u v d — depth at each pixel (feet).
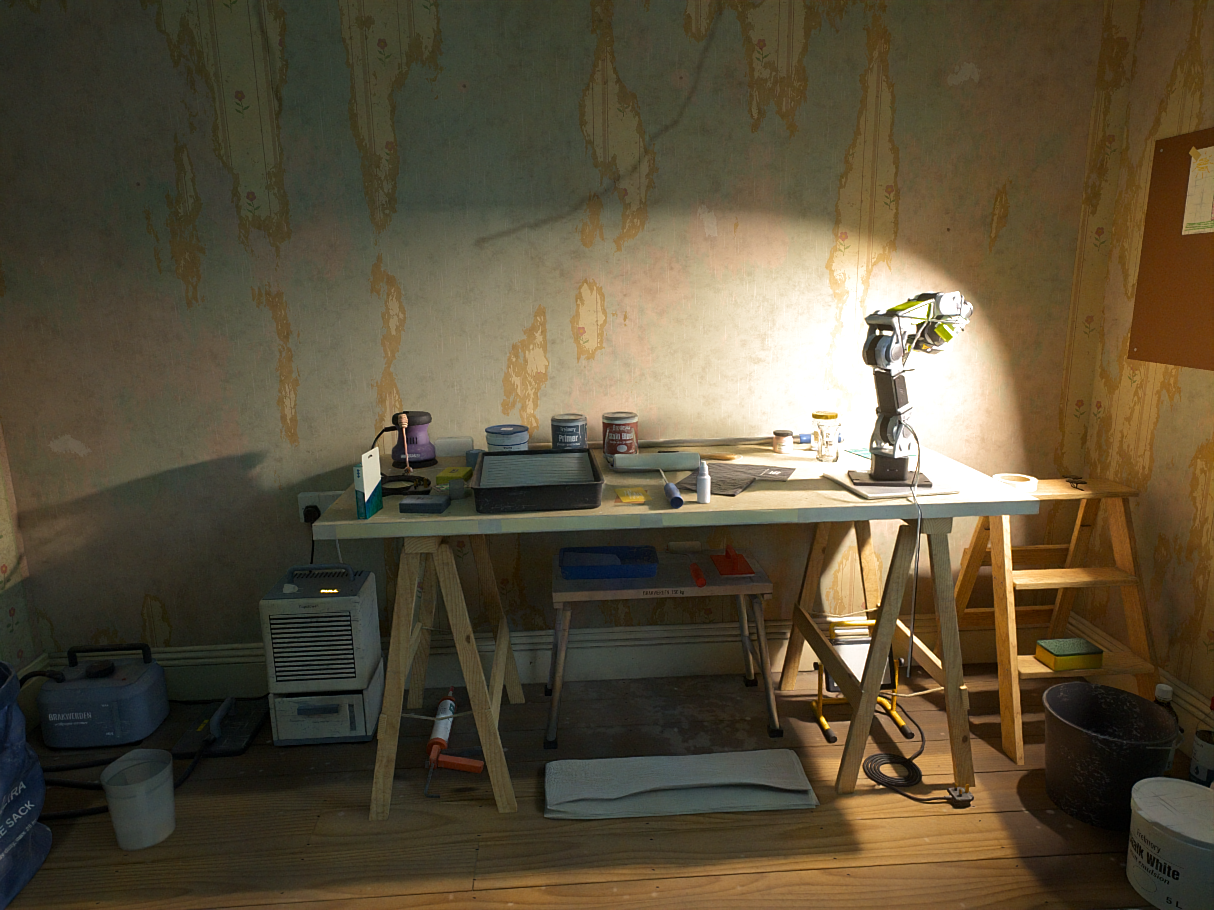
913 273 7.937
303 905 5.607
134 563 8.062
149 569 8.085
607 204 7.607
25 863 5.786
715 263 7.791
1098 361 8.216
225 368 7.707
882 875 5.788
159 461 7.859
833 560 8.545
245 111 7.233
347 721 7.443
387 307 7.681
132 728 7.511
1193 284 6.958
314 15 7.102
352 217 7.485
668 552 7.894
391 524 5.664
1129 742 5.964
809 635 7.745
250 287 7.562
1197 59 6.884
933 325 6.426
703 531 8.380
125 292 7.500
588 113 7.422
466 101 7.332
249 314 7.614
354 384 7.819
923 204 7.798
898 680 8.526
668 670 8.619
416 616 8.378
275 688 7.324
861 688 6.514
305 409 7.840
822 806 6.539
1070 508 8.591
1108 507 7.613
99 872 5.966
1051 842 6.099
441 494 6.365
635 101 7.426
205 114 7.218
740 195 7.668
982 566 8.672
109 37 7.038
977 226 7.878
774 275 7.853
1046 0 7.470
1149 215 7.442
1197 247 6.905
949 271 7.956
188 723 7.943
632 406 8.044
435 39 7.205
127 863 6.055
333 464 7.975
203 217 7.402
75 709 7.388
